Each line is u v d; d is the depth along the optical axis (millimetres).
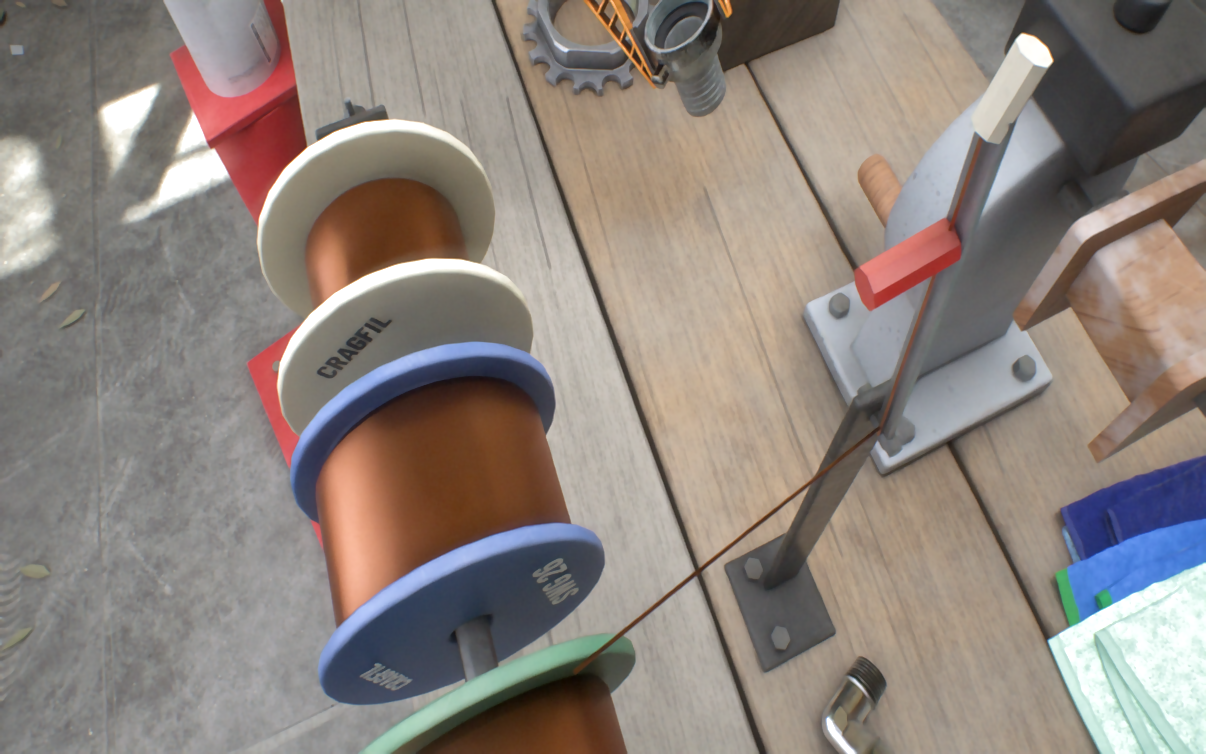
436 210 296
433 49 645
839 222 561
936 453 486
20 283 1521
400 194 288
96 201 1607
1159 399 290
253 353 1439
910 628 443
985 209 345
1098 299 329
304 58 645
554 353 523
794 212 566
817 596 448
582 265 553
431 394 241
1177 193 314
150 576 1268
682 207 571
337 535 236
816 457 487
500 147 599
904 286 178
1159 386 288
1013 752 414
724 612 449
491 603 242
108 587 1262
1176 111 303
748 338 524
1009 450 485
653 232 562
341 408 234
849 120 601
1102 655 421
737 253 552
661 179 582
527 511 235
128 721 1174
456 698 195
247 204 903
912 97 609
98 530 1303
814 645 439
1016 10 1764
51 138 1682
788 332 525
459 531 222
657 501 478
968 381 490
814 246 553
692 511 474
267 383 1396
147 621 1237
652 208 571
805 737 421
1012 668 432
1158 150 1585
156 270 1524
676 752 419
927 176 367
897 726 422
